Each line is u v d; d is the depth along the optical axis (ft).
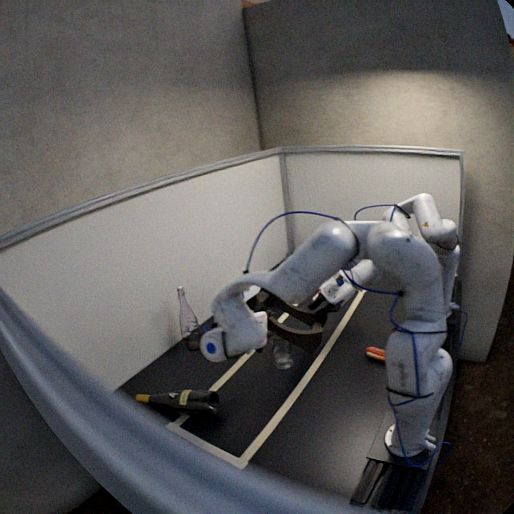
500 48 3.330
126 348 3.714
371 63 4.992
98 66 3.559
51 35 2.794
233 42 5.772
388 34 4.519
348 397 3.117
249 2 5.943
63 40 2.972
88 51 3.349
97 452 0.427
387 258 1.693
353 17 4.706
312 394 3.258
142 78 4.233
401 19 4.216
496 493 2.762
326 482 2.189
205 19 4.990
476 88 4.026
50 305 2.826
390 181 5.219
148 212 3.810
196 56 5.037
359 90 5.375
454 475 3.526
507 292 8.011
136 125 4.346
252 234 5.730
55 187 3.464
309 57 5.604
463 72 4.041
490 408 4.528
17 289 2.495
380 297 4.874
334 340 4.085
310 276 1.933
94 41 3.369
